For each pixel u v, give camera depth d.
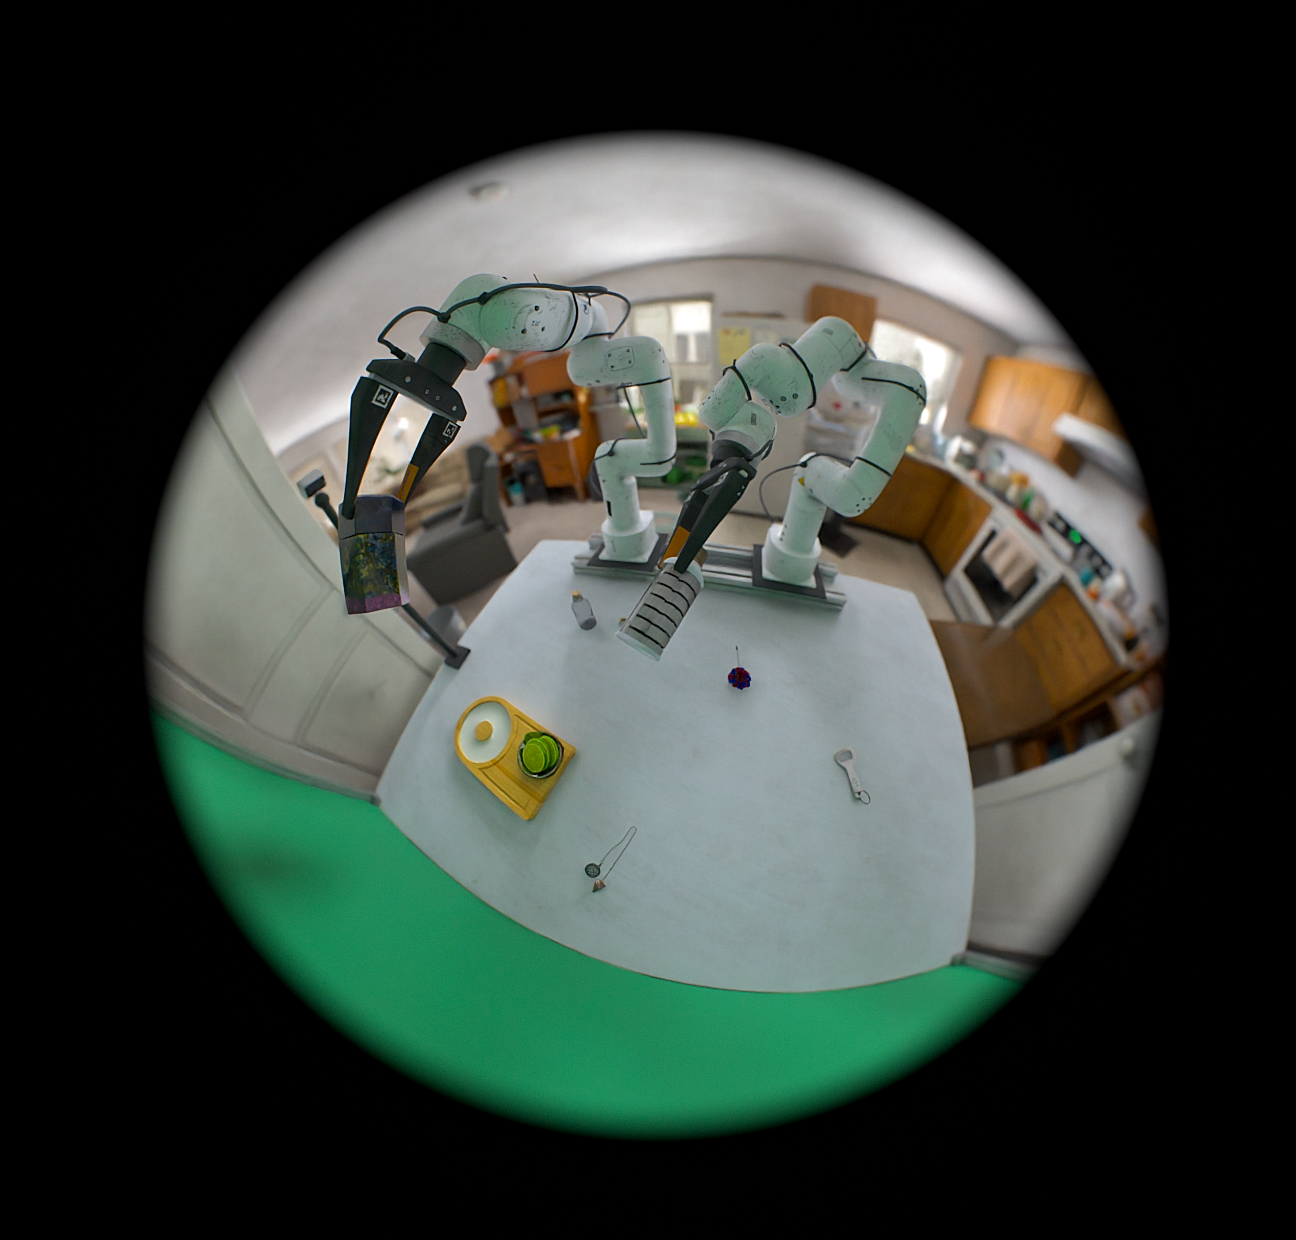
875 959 0.137
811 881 0.251
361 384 0.084
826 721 0.404
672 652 0.523
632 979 0.173
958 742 0.317
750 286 0.972
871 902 0.203
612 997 0.132
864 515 1.901
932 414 1.238
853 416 1.612
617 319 1.445
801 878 0.257
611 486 0.505
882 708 0.398
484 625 0.616
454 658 0.541
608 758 0.404
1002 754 0.698
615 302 1.295
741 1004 0.129
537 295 0.112
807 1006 0.104
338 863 0.120
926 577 1.625
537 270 0.775
